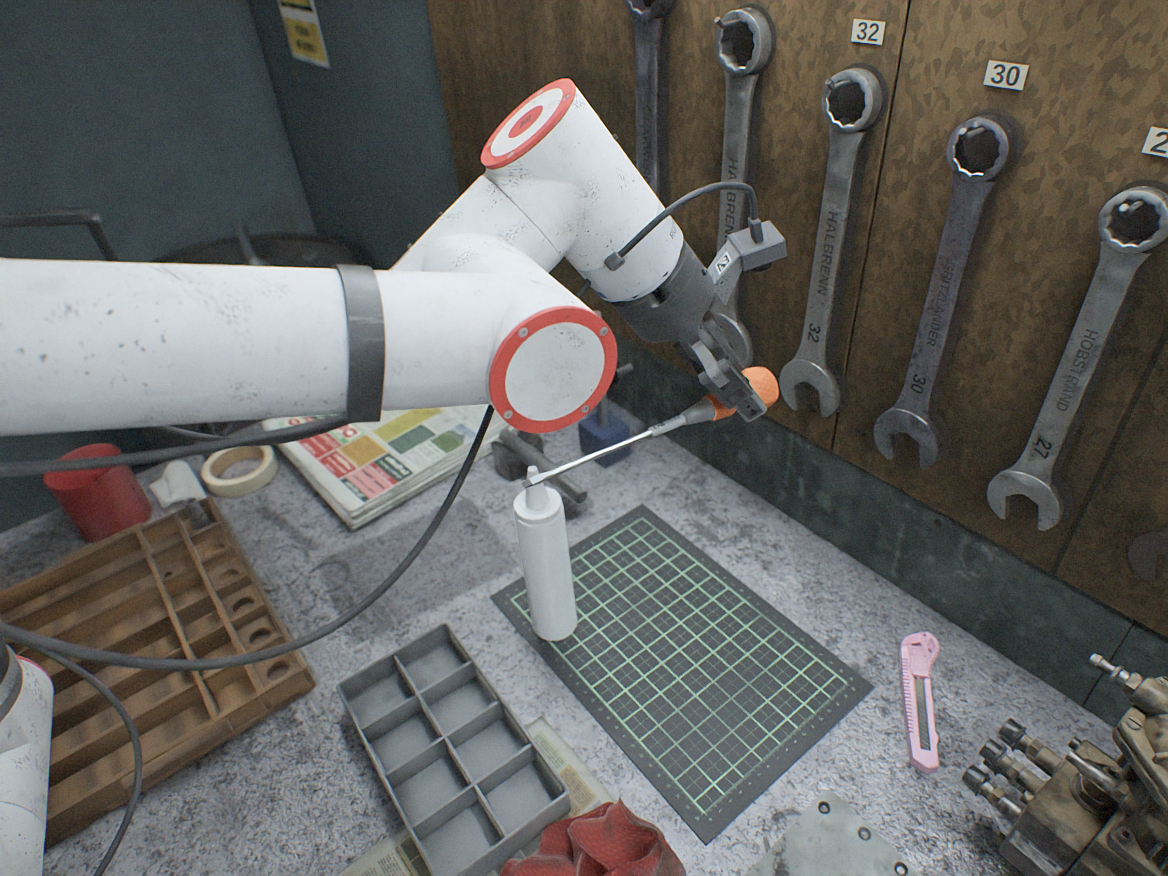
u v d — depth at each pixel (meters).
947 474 0.706
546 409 0.426
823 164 0.667
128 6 1.594
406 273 0.395
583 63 0.859
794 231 0.725
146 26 1.630
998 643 0.768
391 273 0.390
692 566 0.891
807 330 0.743
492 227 0.480
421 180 1.411
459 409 1.122
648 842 0.620
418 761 0.697
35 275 0.304
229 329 0.331
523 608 0.857
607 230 0.506
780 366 0.820
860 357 0.728
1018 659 0.756
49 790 0.712
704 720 0.732
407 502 1.018
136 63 1.648
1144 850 0.482
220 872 0.650
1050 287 0.558
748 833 0.648
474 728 0.727
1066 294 0.551
